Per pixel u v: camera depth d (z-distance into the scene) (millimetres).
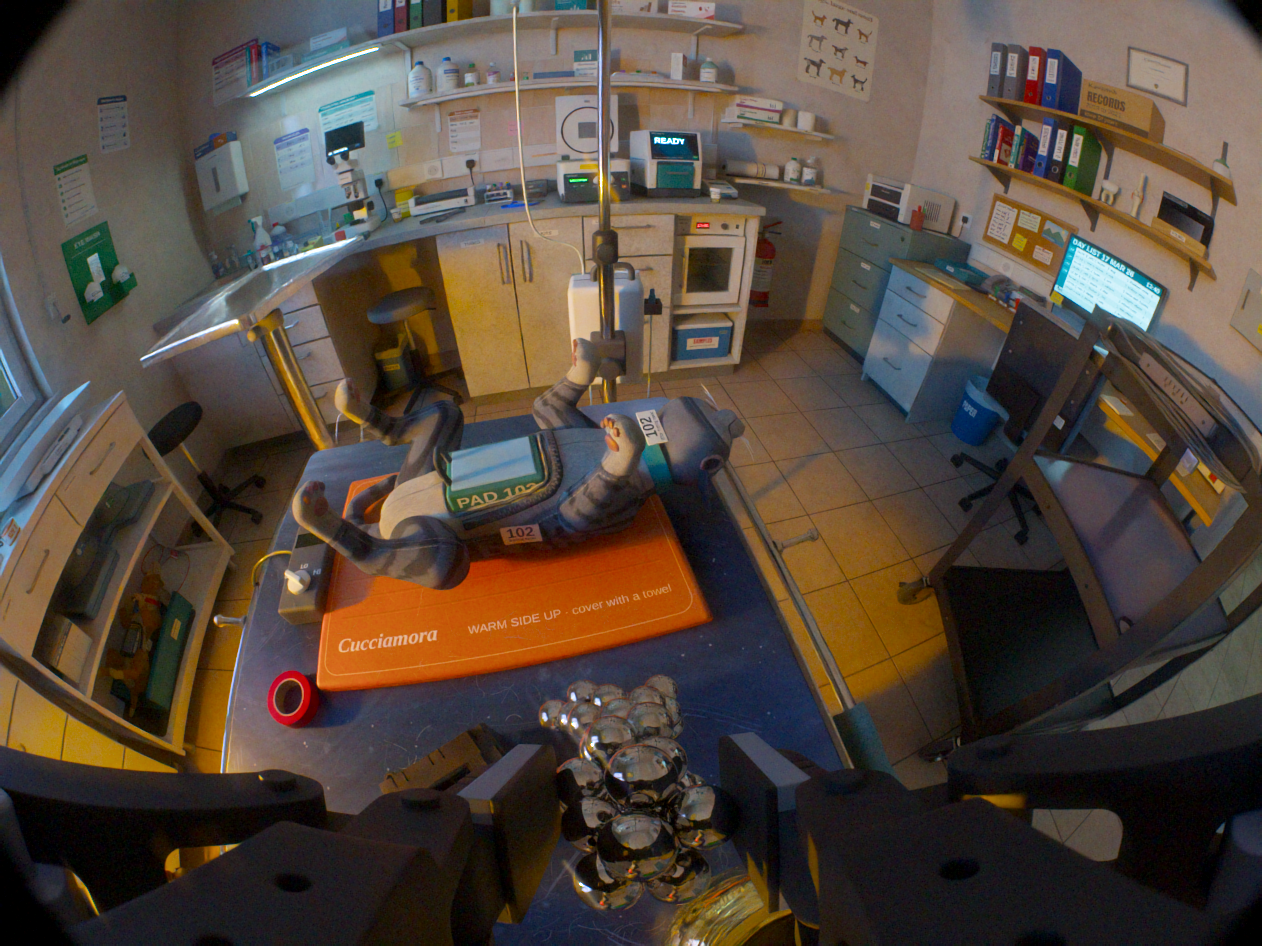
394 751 283
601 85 413
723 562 451
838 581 1291
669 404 444
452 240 1341
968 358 1728
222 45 564
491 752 258
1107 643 419
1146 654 338
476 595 394
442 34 1005
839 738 339
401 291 1699
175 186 888
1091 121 658
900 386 1920
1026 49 806
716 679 356
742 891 164
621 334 711
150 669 648
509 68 1283
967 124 1434
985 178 1505
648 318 1786
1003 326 1224
